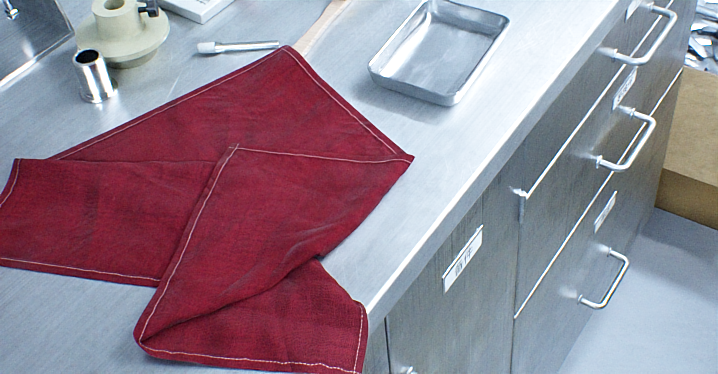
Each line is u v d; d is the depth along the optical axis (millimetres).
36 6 1006
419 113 884
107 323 724
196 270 748
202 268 750
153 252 773
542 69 923
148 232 789
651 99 1371
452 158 838
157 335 712
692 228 1873
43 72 959
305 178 825
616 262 1589
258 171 827
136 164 837
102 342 712
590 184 1239
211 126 884
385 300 742
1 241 791
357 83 921
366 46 964
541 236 1121
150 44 936
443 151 845
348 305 713
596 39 984
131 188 818
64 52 982
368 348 779
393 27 986
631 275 1795
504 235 993
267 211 787
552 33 964
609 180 1326
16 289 754
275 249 758
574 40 954
